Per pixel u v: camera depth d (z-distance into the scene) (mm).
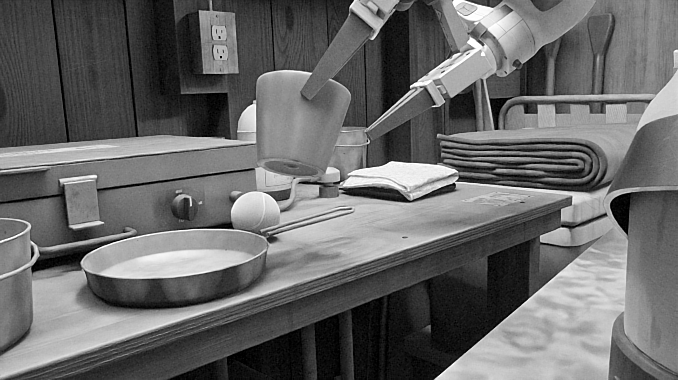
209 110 1343
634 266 211
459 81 785
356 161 1261
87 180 699
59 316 545
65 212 699
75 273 678
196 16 1174
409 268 766
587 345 532
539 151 1174
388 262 713
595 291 668
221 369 817
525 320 593
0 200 652
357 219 905
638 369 202
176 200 776
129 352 497
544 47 1962
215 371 817
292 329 639
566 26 820
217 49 1200
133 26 1215
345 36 601
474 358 515
